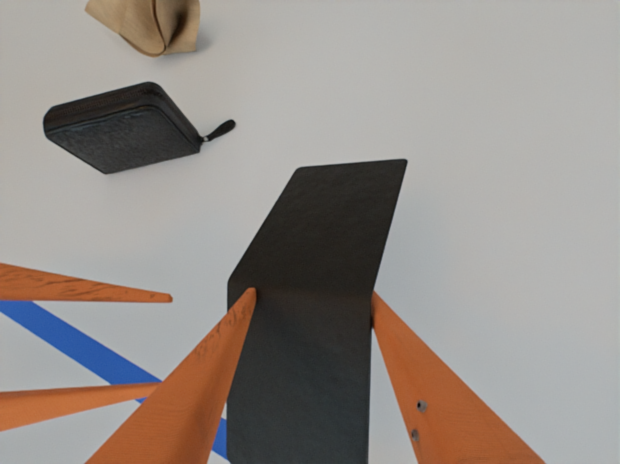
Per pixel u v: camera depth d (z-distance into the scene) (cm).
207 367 9.0
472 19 32.3
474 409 7.3
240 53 36.2
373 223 15.7
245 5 38.7
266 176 30.3
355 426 13.2
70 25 43.3
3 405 10.7
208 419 8.1
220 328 11.3
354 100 31.4
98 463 6.0
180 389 8.1
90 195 33.0
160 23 33.2
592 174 25.3
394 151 28.9
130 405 25.4
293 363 14.6
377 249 14.4
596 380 20.9
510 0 32.3
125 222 31.2
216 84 35.2
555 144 26.6
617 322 21.8
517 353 22.2
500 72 29.7
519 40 30.5
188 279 28.1
